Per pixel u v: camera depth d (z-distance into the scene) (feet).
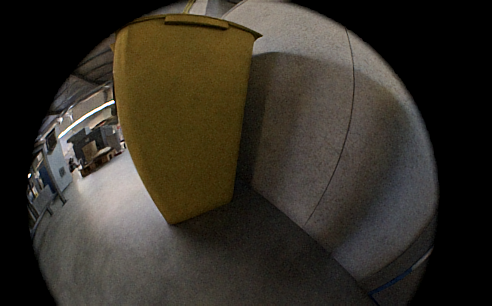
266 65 0.649
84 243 0.670
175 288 0.691
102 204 1.357
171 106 0.528
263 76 0.773
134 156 0.598
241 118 0.874
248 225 1.250
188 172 0.933
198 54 0.323
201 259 0.929
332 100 0.440
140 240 0.988
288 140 0.978
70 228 0.684
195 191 1.100
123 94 0.278
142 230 1.094
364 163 0.448
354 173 0.548
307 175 0.950
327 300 0.534
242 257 0.963
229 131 0.893
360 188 0.531
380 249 0.368
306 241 1.063
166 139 0.660
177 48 0.225
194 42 0.228
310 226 1.081
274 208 1.465
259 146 1.346
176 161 0.810
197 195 1.145
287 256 0.951
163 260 0.870
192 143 0.794
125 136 0.485
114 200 1.472
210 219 1.301
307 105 0.640
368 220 0.497
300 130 0.822
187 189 1.032
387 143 0.219
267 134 1.163
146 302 0.523
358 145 0.443
